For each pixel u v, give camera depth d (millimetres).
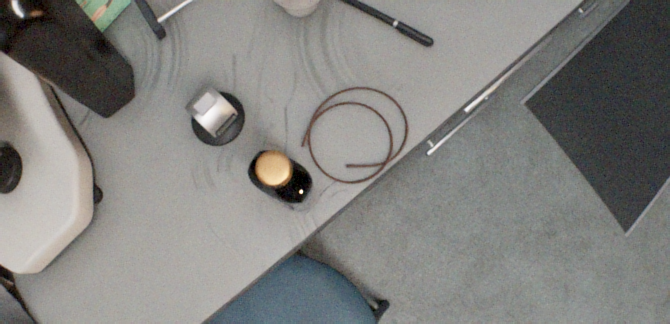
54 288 524
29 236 479
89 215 519
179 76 577
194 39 586
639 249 1277
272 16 593
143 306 525
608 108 1354
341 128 567
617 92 1365
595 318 1239
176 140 562
